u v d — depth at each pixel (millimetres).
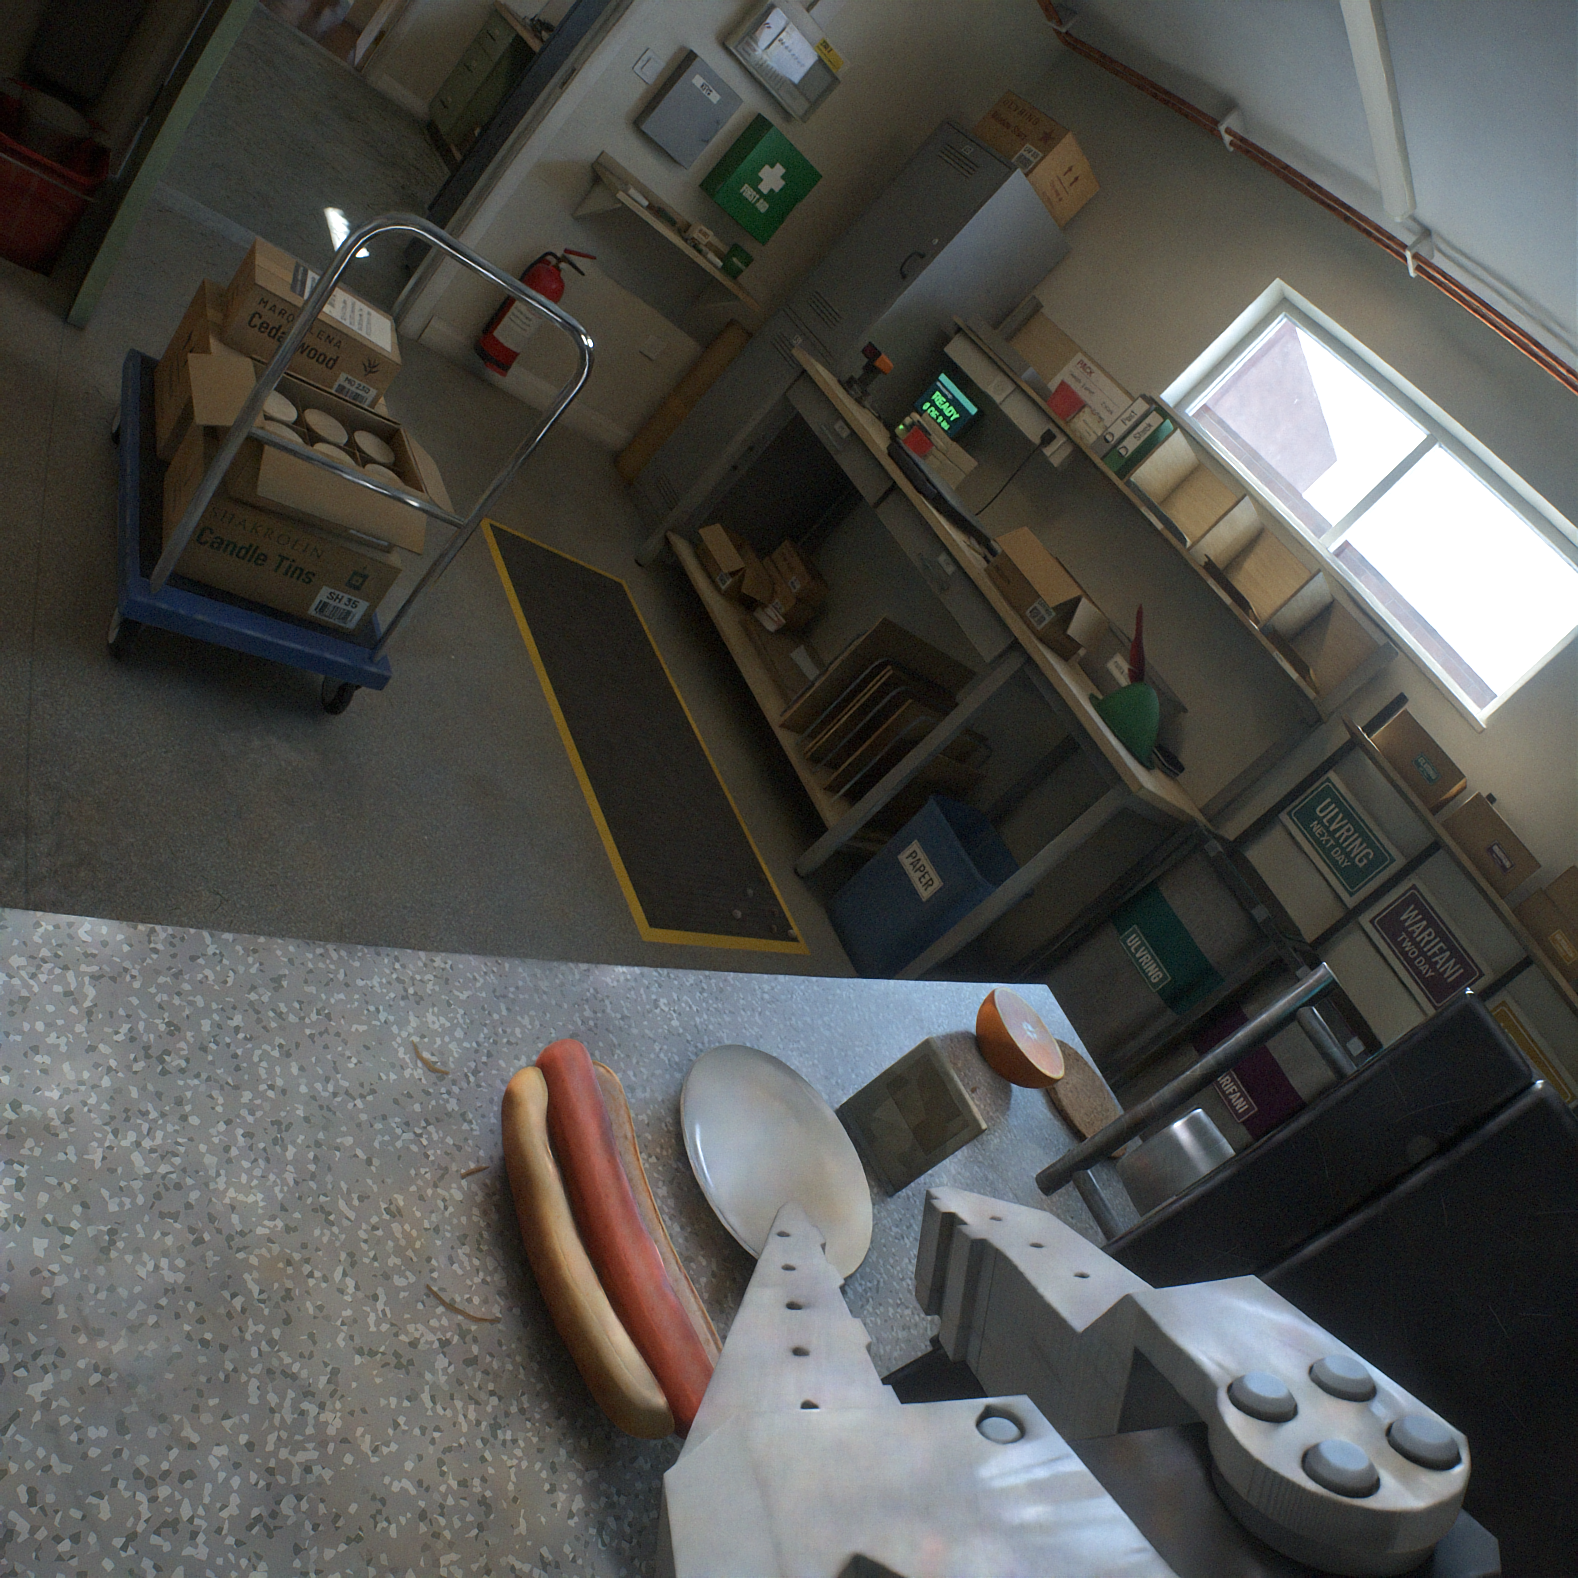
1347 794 2478
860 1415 77
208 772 1456
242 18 1616
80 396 1756
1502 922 2178
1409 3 1715
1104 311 3224
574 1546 242
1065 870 2953
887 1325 398
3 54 2064
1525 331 2219
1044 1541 63
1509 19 1505
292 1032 290
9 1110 211
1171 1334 87
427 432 2858
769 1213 390
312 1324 235
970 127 3630
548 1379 274
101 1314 198
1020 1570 60
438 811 1820
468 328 3344
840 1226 415
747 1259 369
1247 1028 412
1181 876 2332
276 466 1355
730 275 3524
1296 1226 270
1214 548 2678
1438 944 2272
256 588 1522
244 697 1618
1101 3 2981
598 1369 264
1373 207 2565
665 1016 435
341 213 3574
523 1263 297
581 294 3455
